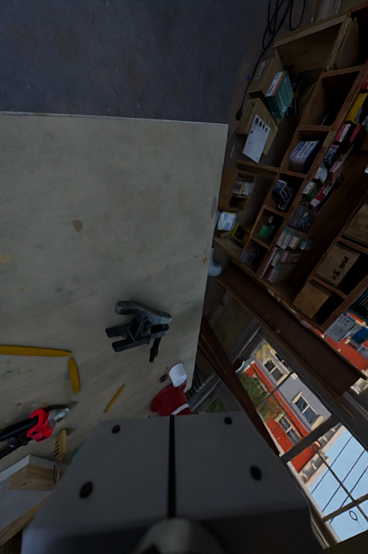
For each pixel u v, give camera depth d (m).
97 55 0.658
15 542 1.751
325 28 0.793
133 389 0.536
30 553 0.059
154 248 0.297
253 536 0.065
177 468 0.085
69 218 0.203
